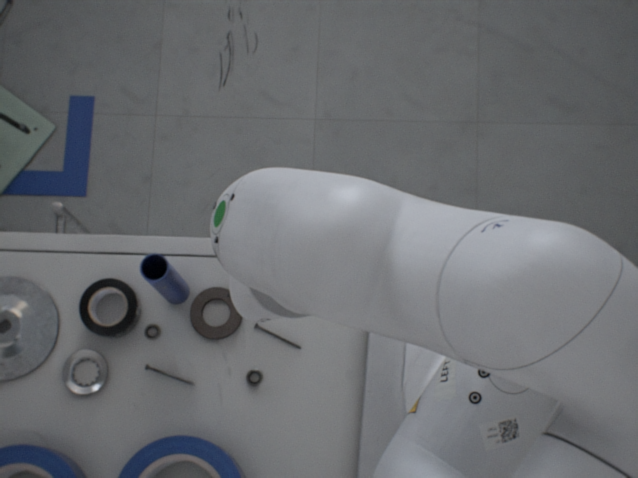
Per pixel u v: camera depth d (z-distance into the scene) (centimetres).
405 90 200.6
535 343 46.6
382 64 202.0
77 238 103.4
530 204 194.3
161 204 197.8
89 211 198.2
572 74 199.6
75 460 98.4
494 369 49.2
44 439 98.9
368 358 97.7
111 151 200.7
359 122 199.6
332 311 57.1
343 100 200.7
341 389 98.6
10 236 103.8
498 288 47.0
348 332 99.8
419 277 52.5
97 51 205.5
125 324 99.0
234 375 99.4
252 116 200.9
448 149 197.5
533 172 195.7
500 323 46.9
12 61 205.8
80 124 202.1
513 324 46.6
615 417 48.7
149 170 199.4
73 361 100.3
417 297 52.6
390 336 58.4
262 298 72.7
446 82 200.5
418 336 54.5
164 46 205.1
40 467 94.7
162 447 94.5
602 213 193.2
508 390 68.4
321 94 201.2
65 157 200.7
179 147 200.2
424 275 52.1
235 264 62.9
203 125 201.0
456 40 202.4
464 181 195.9
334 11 205.0
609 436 49.3
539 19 202.5
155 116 201.9
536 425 69.6
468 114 198.9
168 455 94.4
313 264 55.6
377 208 56.2
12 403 99.9
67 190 199.2
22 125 170.8
